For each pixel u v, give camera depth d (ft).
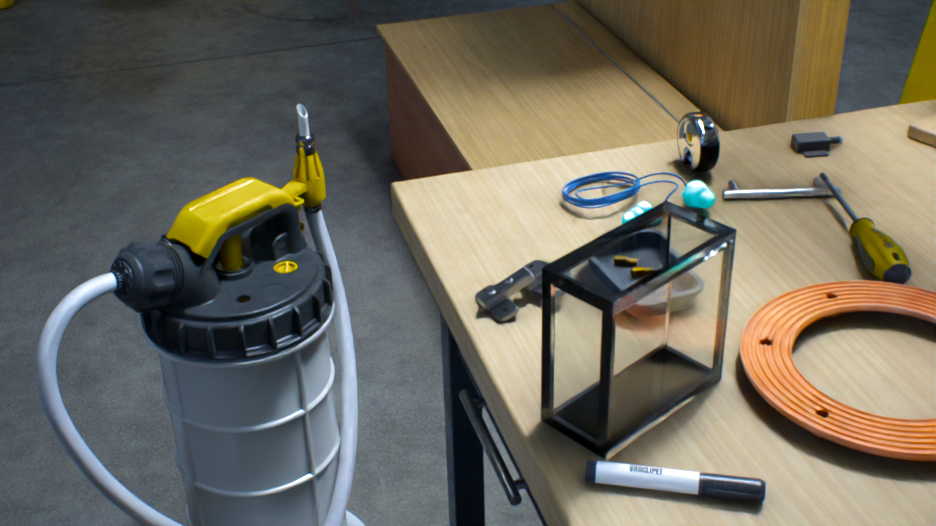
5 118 12.371
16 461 7.665
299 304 5.476
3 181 11.119
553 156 8.260
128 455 7.683
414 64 9.799
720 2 8.347
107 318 9.070
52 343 4.956
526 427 3.264
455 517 5.096
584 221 4.240
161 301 5.227
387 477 7.429
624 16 10.050
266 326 5.388
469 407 3.930
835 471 3.075
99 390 8.291
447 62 9.816
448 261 4.031
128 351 8.686
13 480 7.507
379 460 7.569
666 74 9.422
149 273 5.145
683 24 8.977
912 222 4.166
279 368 5.550
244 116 12.236
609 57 9.783
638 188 4.339
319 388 5.824
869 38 13.598
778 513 2.949
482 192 4.452
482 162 8.213
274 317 5.393
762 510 2.960
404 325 8.871
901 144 4.696
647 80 9.367
